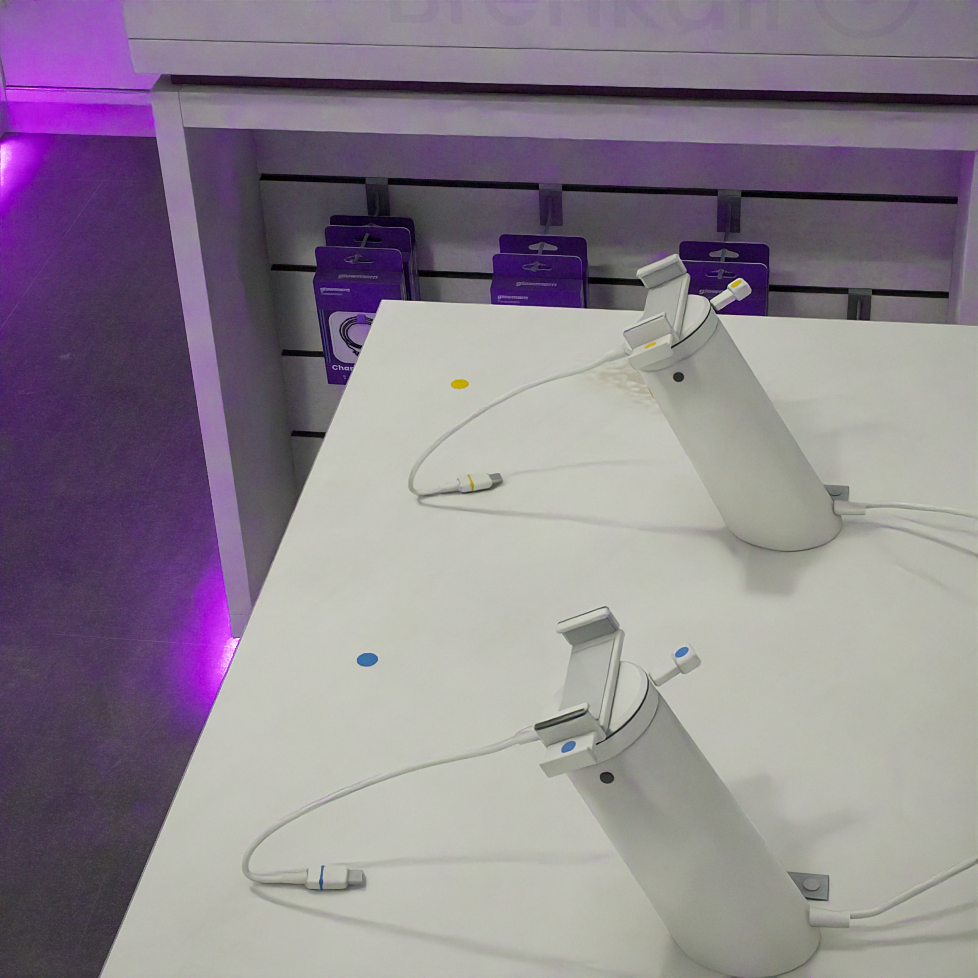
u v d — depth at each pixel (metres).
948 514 1.226
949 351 1.372
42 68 3.691
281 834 1.036
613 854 1.013
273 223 2.379
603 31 1.932
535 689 1.116
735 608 1.164
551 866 1.009
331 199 2.348
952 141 1.947
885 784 1.044
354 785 0.960
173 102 2.062
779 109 1.958
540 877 1.003
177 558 2.742
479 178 2.301
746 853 0.928
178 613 2.646
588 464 1.286
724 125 1.976
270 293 2.422
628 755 0.889
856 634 1.140
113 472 2.914
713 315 1.156
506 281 2.240
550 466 1.286
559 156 2.269
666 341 1.125
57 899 2.250
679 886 0.921
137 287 3.341
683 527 1.228
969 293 2.034
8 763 2.431
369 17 1.964
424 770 1.068
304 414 2.525
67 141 3.796
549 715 0.880
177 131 2.080
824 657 1.126
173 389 3.085
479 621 1.165
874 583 1.176
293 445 2.555
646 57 1.940
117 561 2.743
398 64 1.986
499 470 1.285
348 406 1.354
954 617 1.148
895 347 1.380
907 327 1.400
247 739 1.094
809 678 1.112
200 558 2.739
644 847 0.913
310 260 2.399
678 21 1.914
